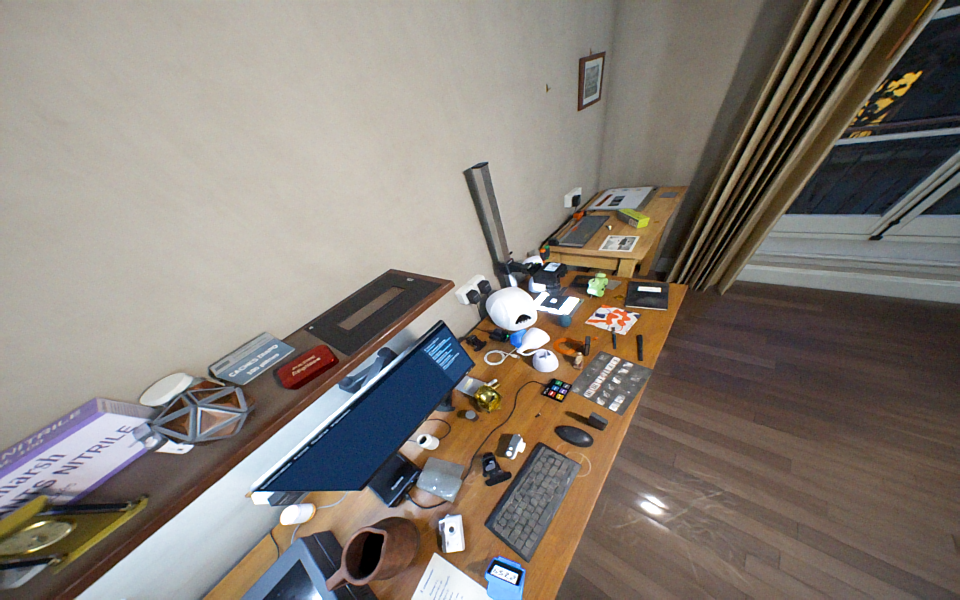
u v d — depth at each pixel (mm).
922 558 843
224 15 383
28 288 347
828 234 1595
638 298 1102
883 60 849
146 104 361
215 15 377
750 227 1444
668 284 1123
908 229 1420
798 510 985
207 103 401
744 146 1202
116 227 381
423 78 636
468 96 753
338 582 521
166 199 406
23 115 303
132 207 385
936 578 810
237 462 402
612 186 1817
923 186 1277
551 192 1360
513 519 640
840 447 1090
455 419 892
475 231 1009
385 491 730
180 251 438
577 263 1476
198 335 497
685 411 1333
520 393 908
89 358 408
